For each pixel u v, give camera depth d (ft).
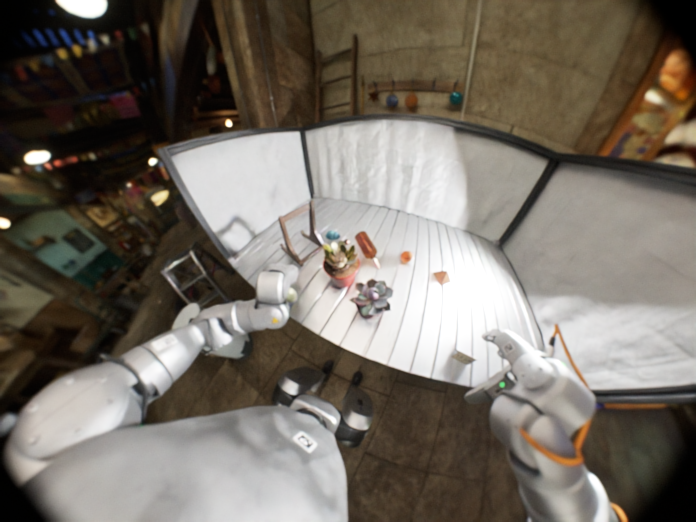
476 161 1.128
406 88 1.689
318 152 2.288
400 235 1.869
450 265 1.390
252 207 1.874
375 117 1.353
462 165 1.301
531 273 0.817
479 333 0.749
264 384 2.080
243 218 1.793
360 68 1.635
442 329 0.881
